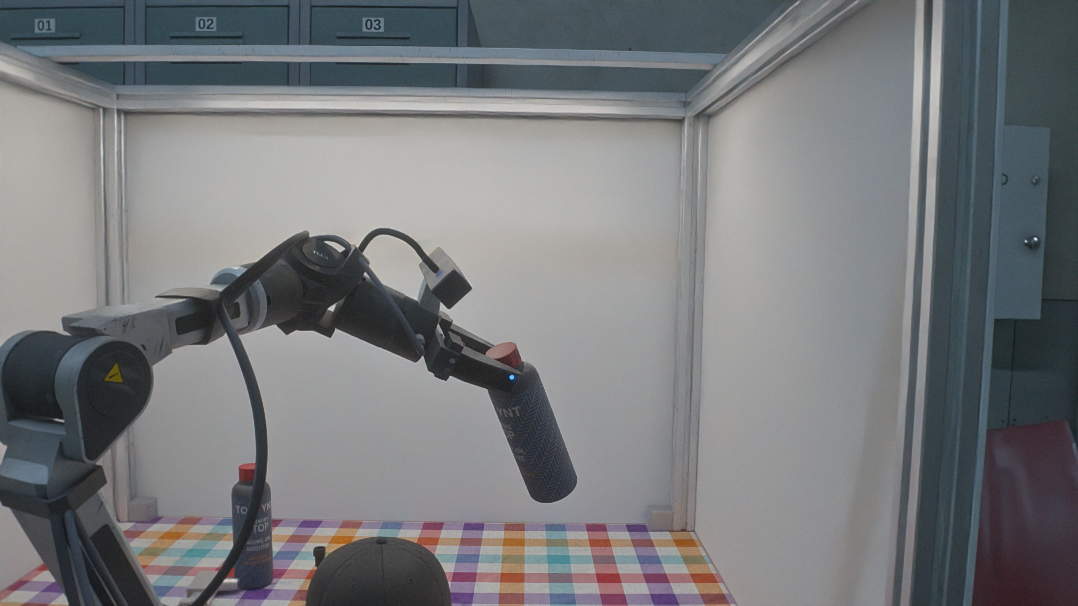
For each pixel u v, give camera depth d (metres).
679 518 1.433
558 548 1.345
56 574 0.544
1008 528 1.507
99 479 0.527
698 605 1.134
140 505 1.411
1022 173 1.841
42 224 1.209
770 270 1.015
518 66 1.951
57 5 1.482
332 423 1.445
